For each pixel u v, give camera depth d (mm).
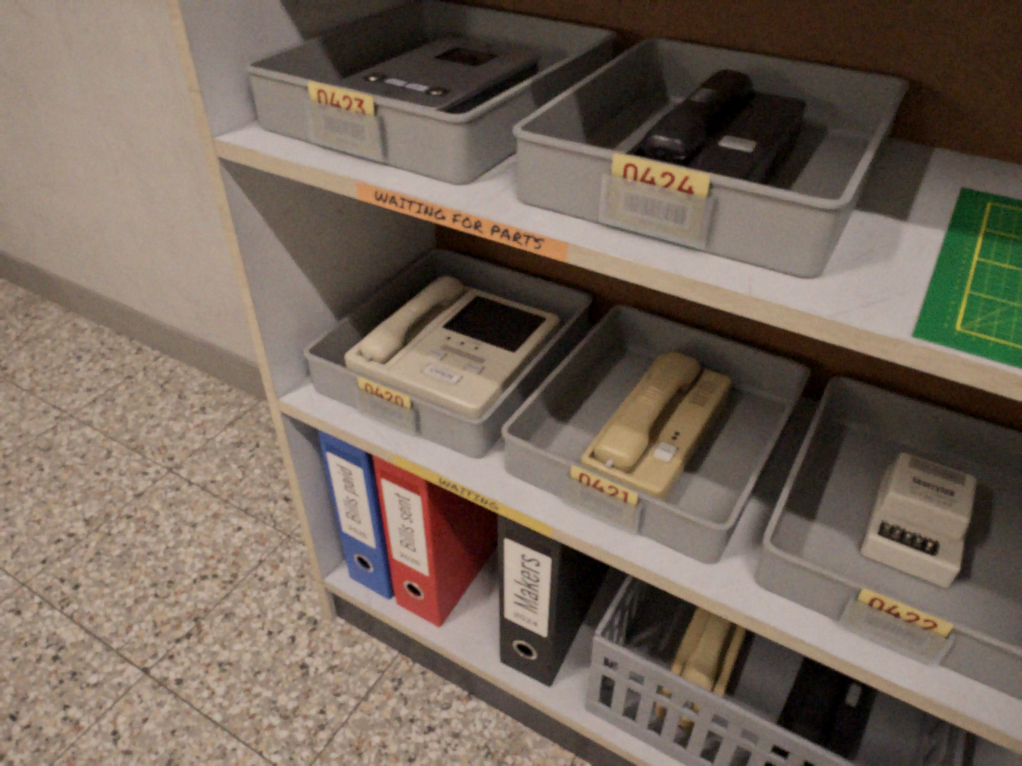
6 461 1474
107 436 1529
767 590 713
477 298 1013
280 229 829
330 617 1204
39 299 1904
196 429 1546
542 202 600
